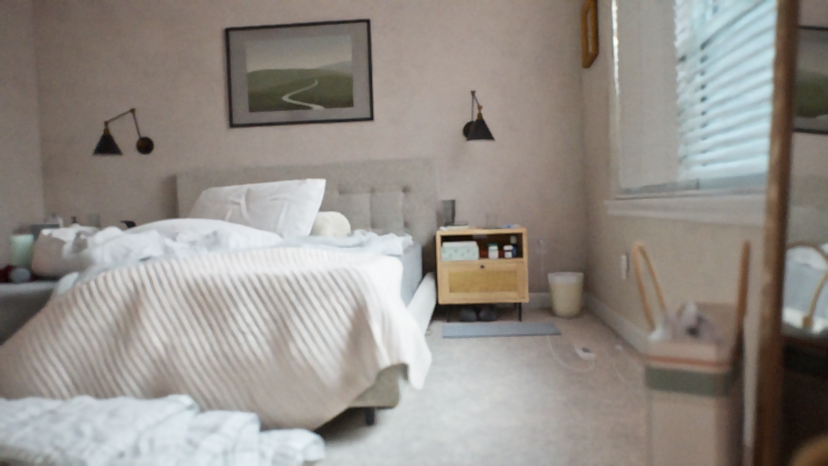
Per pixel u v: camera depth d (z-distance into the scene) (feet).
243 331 5.884
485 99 12.863
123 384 5.807
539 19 12.706
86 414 5.145
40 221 13.658
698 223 6.514
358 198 12.772
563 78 12.712
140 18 13.417
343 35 12.991
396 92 13.013
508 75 12.804
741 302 4.068
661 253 7.808
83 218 13.711
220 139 13.375
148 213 13.579
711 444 3.779
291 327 5.812
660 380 3.900
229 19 13.252
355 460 5.364
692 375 3.800
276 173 12.869
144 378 5.837
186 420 5.291
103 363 5.864
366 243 8.644
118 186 13.612
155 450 4.770
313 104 13.105
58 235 7.797
